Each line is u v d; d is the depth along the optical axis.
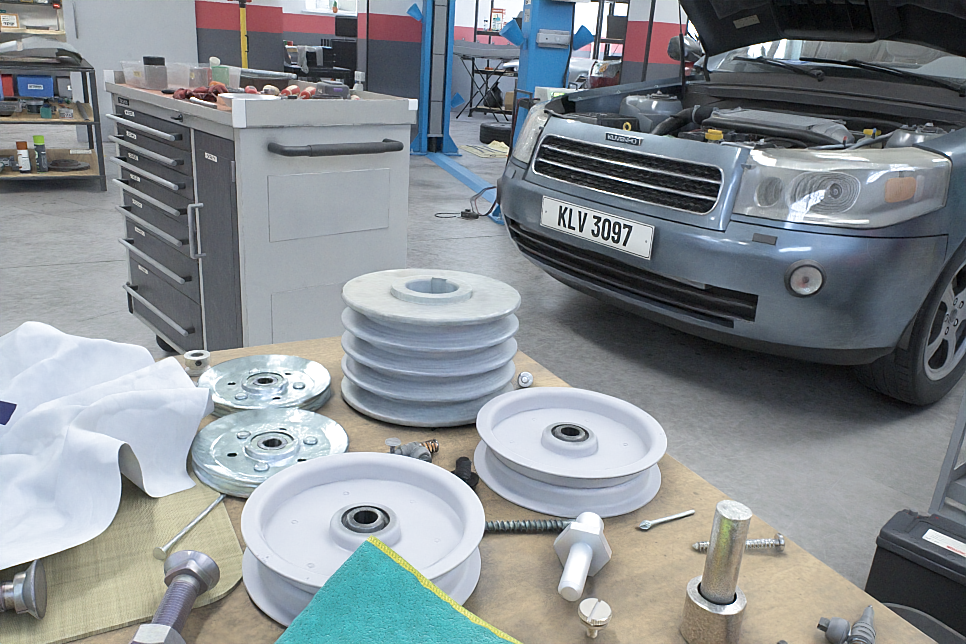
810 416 2.640
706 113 3.350
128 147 2.354
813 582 0.429
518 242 3.168
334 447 0.516
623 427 0.553
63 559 0.403
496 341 0.563
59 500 0.430
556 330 3.273
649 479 0.515
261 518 0.404
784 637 0.387
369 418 0.577
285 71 8.029
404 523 0.427
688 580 0.424
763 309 2.349
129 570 0.399
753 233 2.304
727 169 2.352
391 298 0.578
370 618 0.336
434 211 5.339
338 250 2.146
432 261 4.152
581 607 0.375
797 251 2.255
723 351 3.167
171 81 2.619
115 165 6.196
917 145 2.300
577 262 2.879
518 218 3.039
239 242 1.971
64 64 5.094
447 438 0.556
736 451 2.372
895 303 2.353
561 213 2.774
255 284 2.009
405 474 0.463
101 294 3.331
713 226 2.363
